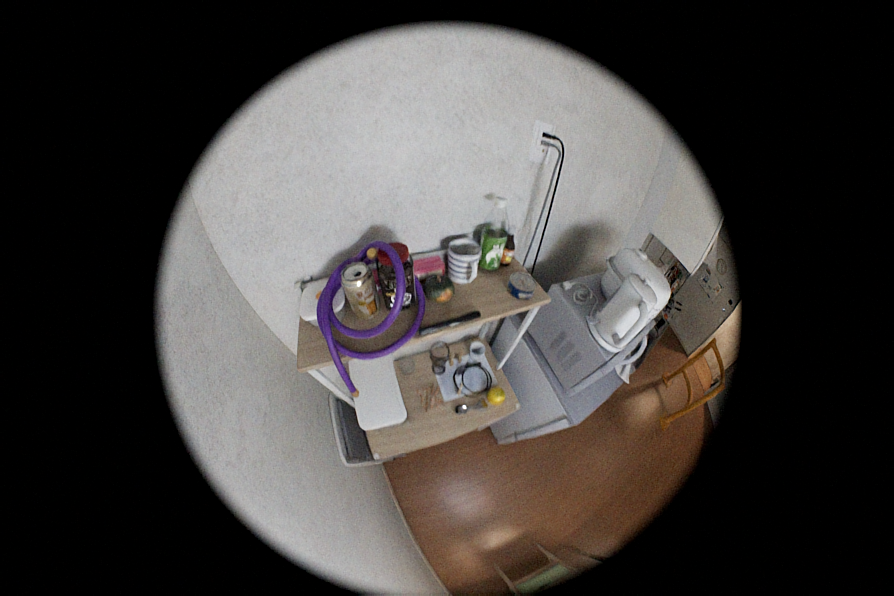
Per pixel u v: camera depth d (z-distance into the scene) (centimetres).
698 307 161.9
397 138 28.9
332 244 41.4
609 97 21.0
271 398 40.0
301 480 34.4
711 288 125.4
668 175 41.0
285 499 23.2
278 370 48.9
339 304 39.3
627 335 34.9
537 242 66.5
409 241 49.6
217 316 25.2
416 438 70.5
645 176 50.8
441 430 73.3
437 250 55.2
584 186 51.1
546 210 55.8
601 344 45.5
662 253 112.5
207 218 18.1
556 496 105.7
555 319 61.3
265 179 22.5
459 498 110.8
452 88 22.4
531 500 106.5
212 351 21.7
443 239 53.0
